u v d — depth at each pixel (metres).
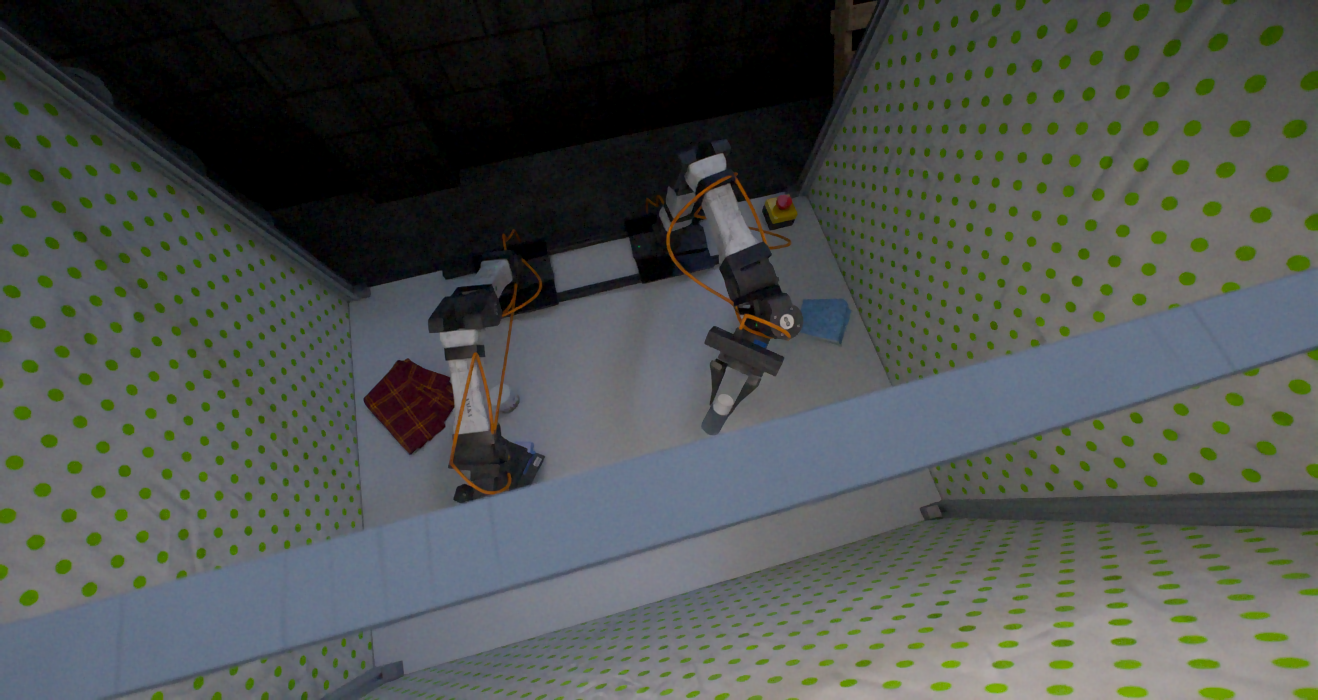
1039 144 0.632
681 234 1.113
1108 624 0.376
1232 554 0.430
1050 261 0.660
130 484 0.572
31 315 0.510
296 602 0.169
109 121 0.632
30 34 1.303
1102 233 0.582
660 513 0.180
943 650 0.416
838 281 1.225
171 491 0.622
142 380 0.620
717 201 0.768
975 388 0.197
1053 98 0.599
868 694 0.379
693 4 1.765
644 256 1.206
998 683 0.341
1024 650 0.375
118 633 0.165
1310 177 0.399
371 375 1.137
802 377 1.140
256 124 1.752
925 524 0.984
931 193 0.851
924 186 0.863
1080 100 0.568
